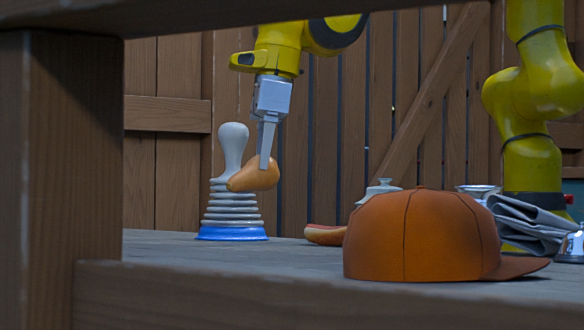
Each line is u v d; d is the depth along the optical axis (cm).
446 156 426.5
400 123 409.8
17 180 96.2
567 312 66.8
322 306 79.3
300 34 245.6
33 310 96.1
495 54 439.9
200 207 355.2
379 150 403.3
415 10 414.4
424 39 418.3
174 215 349.1
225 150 259.4
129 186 339.0
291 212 378.1
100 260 97.4
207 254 209.7
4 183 97.5
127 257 198.9
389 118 406.3
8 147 97.2
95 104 99.8
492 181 440.1
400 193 162.3
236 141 258.2
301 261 194.9
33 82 96.1
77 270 97.7
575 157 473.6
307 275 166.6
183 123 345.8
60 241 97.7
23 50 95.9
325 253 216.2
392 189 226.1
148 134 343.1
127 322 93.2
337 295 78.4
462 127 430.5
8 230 97.0
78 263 97.7
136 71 340.4
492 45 440.8
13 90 96.8
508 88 256.5
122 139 101.6
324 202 387.2
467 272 158.0
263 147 240.3
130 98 334.0
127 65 338.4
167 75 347.3
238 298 84.8
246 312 84.2
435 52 421.1
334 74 389.8
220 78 353.7
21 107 96.0
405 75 411.3
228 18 90.1
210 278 86.8
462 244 157.7
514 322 69.1
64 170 97.9
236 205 256.9
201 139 355.3
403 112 410.7
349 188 394.4
